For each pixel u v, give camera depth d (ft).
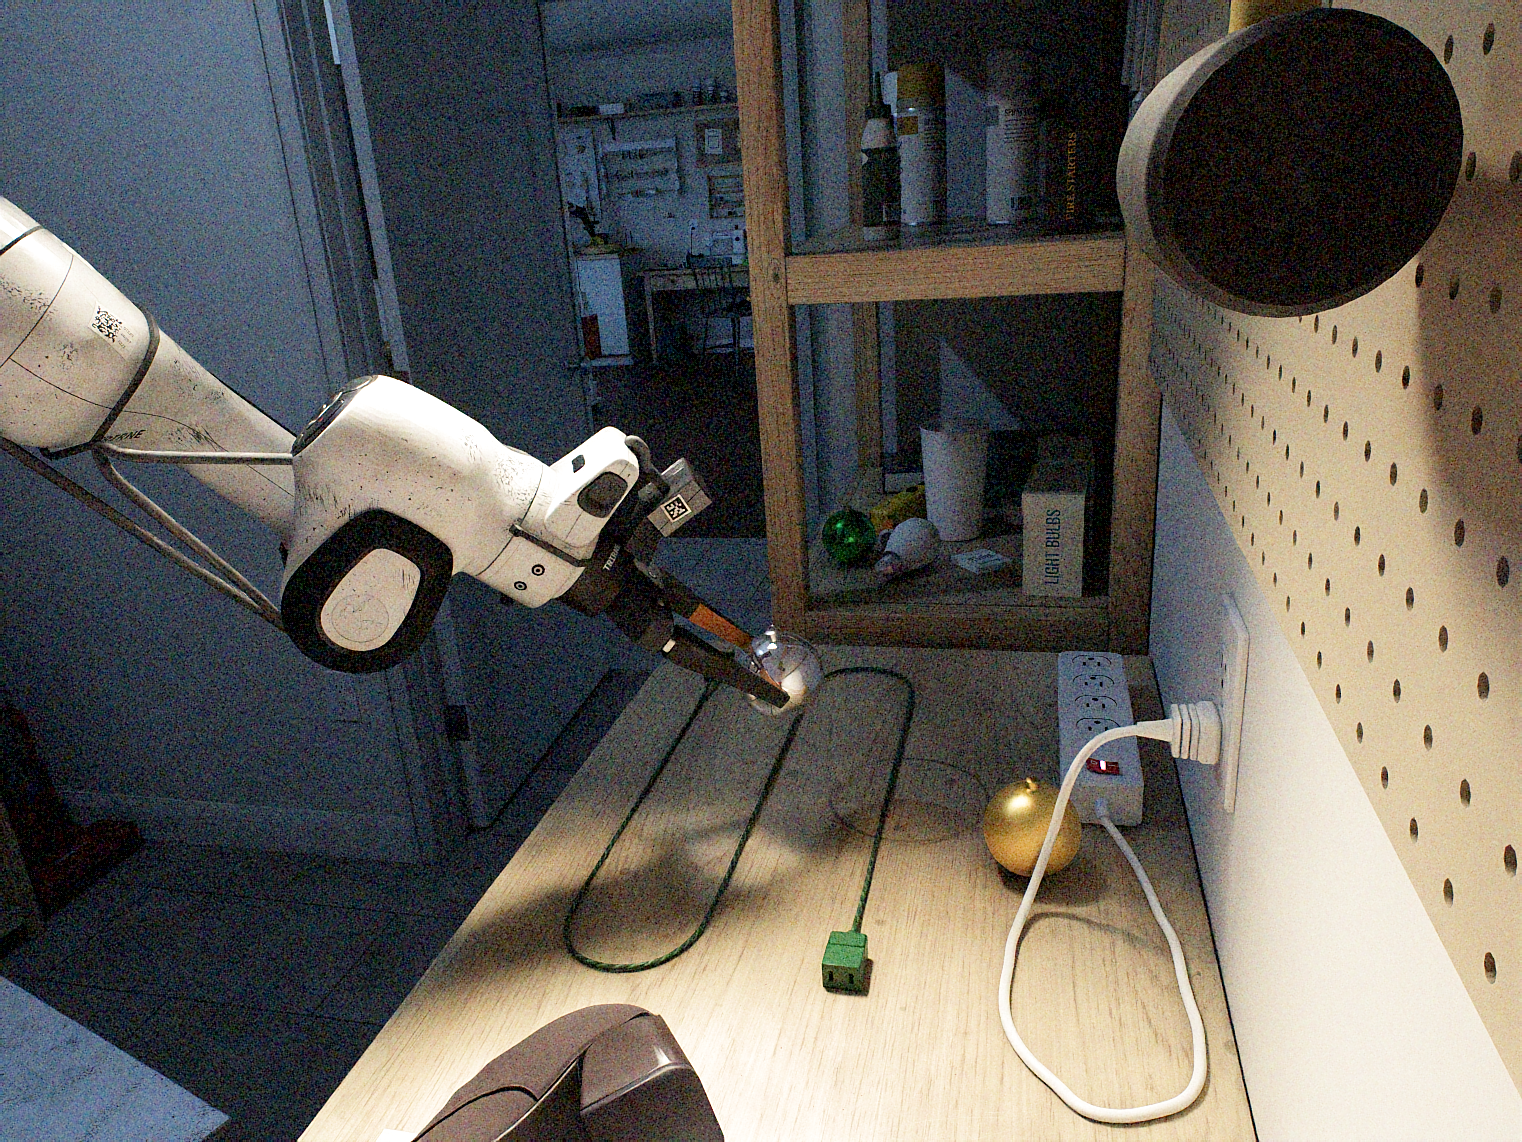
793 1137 1.910
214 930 7.485
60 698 8.427
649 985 2.299
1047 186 3.639
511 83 8.735
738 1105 1.984
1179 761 2.943
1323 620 1.179
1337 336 1.145
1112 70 5.055
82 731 8.491
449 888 7.758
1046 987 2.214
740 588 13.075
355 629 2.220
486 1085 1.796
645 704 3.552
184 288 6.957
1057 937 2.353
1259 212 0.696
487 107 8.362
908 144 4.786
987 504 5.082
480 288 8.297
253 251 6.755
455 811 8.135
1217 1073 1.979
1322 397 1.201
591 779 3.122
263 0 6.169
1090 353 5.512
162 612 7.899
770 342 3.723
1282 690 1.749
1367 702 1.019
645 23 25.093
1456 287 0.835
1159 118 0.706
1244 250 0.705
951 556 4.420
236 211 6.691
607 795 3.033
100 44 6.532
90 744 8.518
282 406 7.081
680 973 2.327
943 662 3.698
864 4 5.205
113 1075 2.826
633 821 2.899
